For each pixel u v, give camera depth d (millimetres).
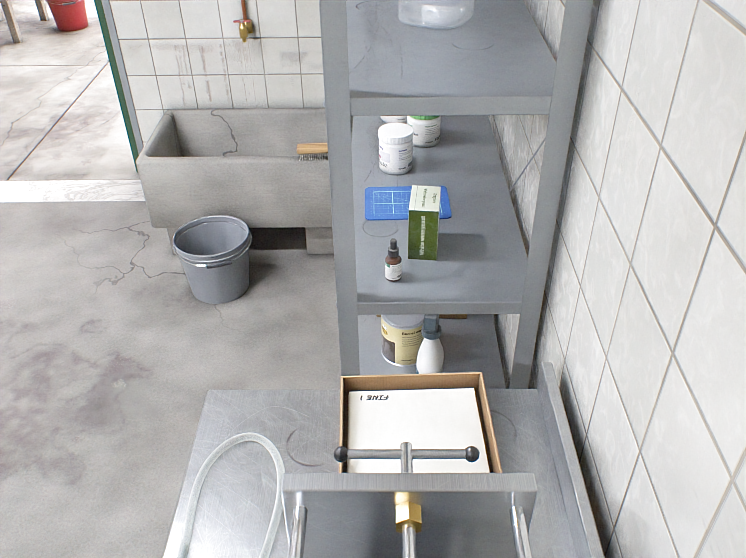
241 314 2614
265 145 3043
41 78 4498
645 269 768
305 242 2984
